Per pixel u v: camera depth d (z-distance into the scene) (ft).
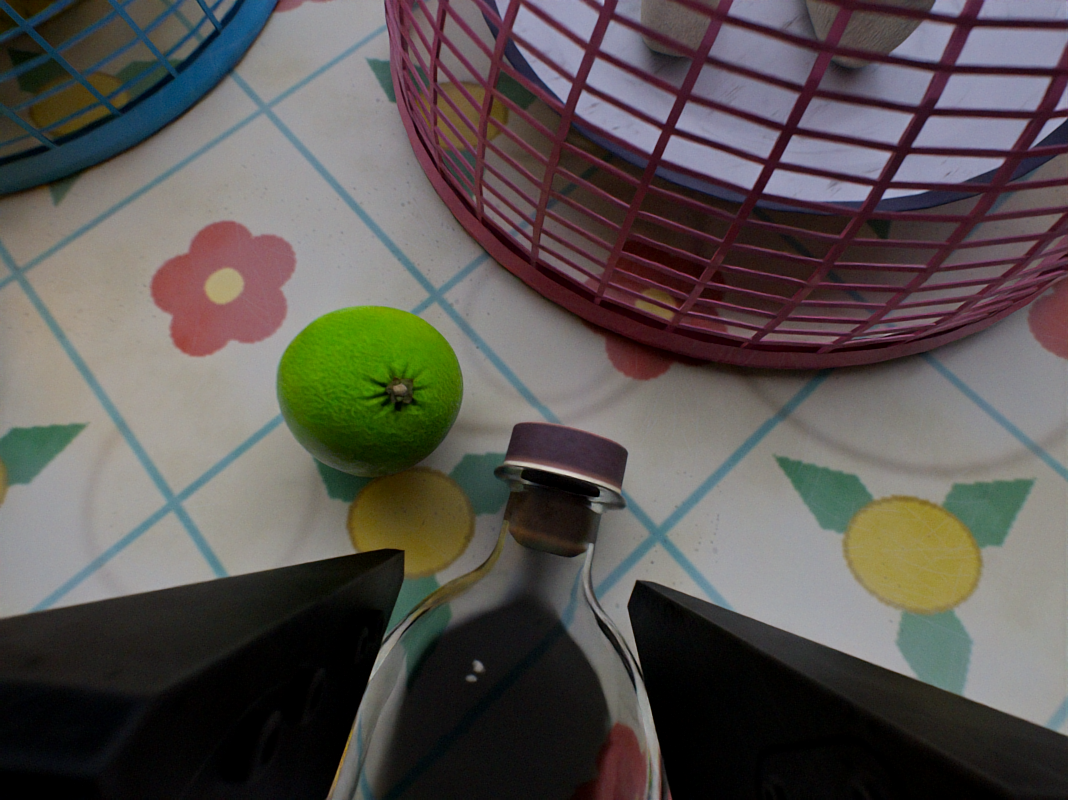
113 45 0.645
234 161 0.593
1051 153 0.292
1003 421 0.497
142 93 0.581
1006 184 0.305
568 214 0.564
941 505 0.476
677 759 0.274
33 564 0.479
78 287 0.554
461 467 0.495
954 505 0.476
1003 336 0.520
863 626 0.450
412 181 0.579
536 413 0.507
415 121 0.543
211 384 0.524
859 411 0.502
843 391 0.507
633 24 0.299
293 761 0.192
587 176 0.576
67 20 0.657
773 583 0.460
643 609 0.366
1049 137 0.451
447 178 0.579
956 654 0.443
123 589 0.473
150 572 0.477
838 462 0.488
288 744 0.184
